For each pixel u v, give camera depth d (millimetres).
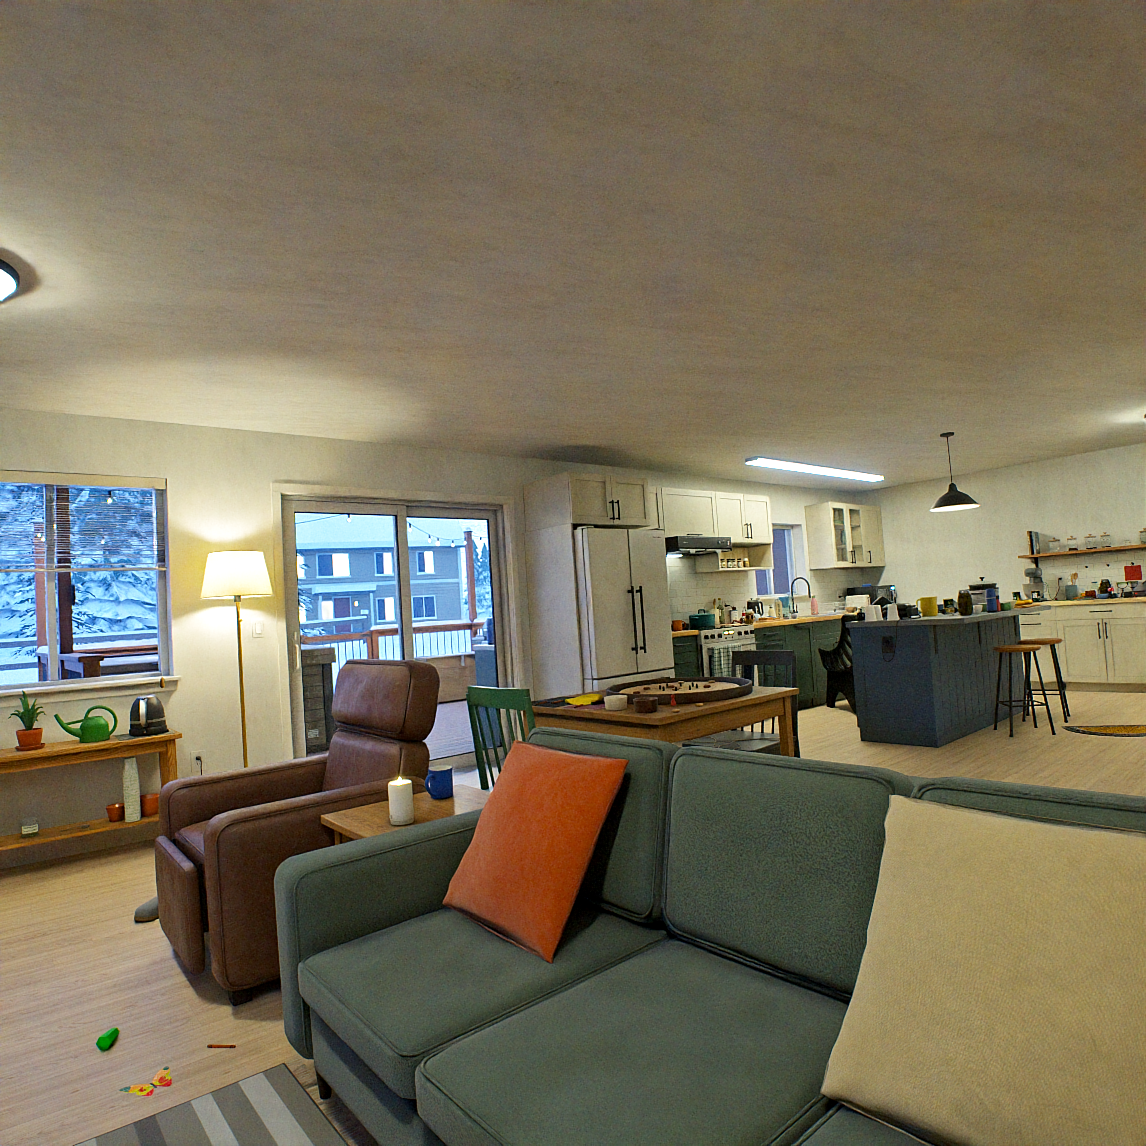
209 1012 2144
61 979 2379
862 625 5538
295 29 1507
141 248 2340
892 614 5422
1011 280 3040
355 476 5074
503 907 1603
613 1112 998
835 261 2795
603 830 1727
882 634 5430
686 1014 1237
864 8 1542
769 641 6963
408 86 1712
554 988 1422
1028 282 3067
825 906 1269
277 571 4660
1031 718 5908
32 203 2028
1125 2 1524
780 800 1371
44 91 1602
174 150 1867
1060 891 892
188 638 4302
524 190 2194
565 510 5584
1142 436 6703
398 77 1679
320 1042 1572
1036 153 2113
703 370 4057
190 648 4305
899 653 5337
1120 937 828
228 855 2135
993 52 1686
